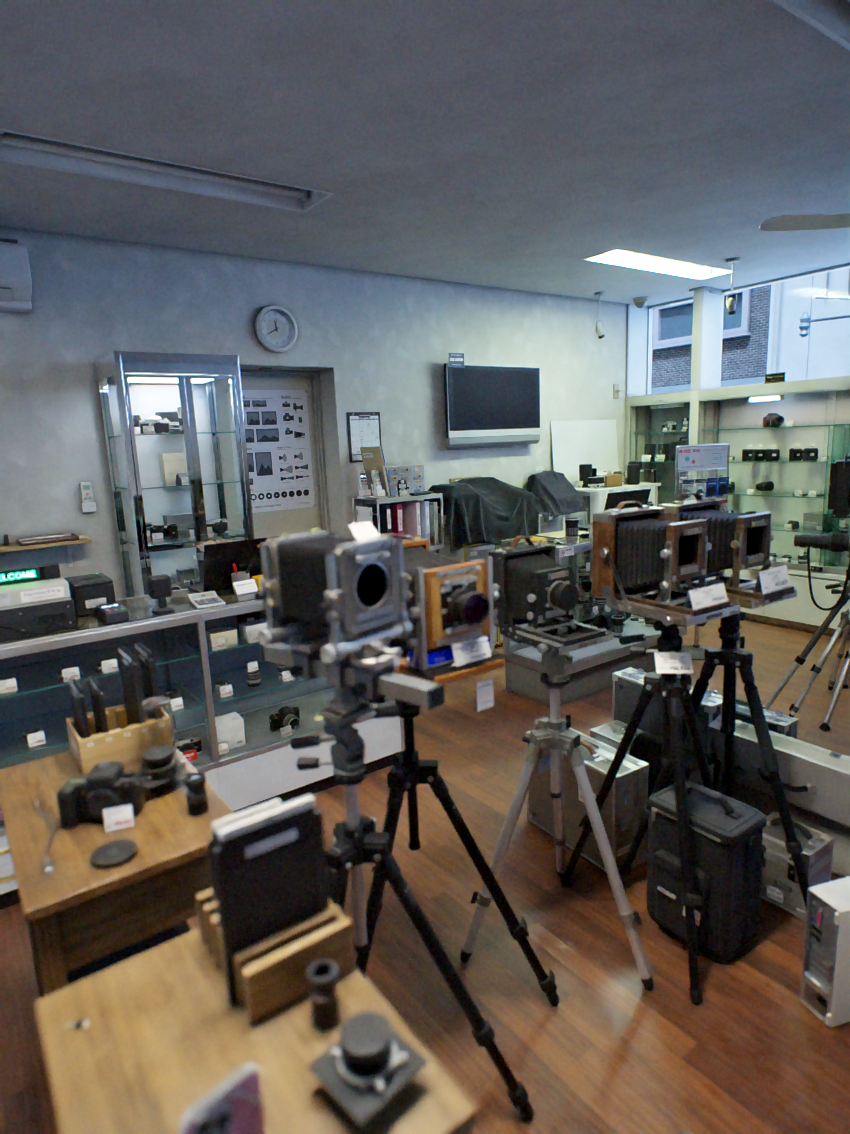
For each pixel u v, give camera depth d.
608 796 2.295
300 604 1.303
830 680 3.848
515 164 2.717
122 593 3.713
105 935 1.177
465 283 4.763
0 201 2.867
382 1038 0.737
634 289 5.216
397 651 1.264
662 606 1.868
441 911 2.211
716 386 5.526
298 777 2.904
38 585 2.296
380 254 3.932
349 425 4.390
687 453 4.350
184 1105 0.750
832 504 3.436
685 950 1.999
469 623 1.417
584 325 5.538
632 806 2.327
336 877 1.375
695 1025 1.747
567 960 1.981
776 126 2.476
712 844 1.888
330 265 4.125
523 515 4.891
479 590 1.491
